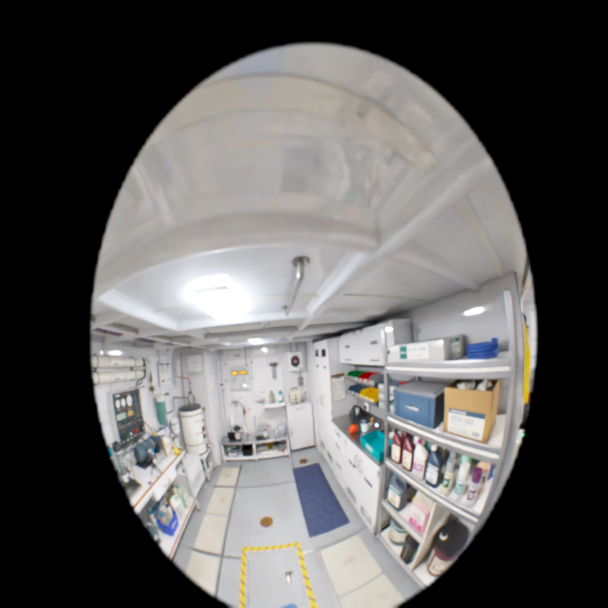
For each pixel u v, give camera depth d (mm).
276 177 200
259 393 3327
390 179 202
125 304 313
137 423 843
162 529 503
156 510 573
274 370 3371
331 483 2094
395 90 65
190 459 1680
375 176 202
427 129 95
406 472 827
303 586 623
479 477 313
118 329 448
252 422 3219
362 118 111
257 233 272
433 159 132
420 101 62
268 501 1749
